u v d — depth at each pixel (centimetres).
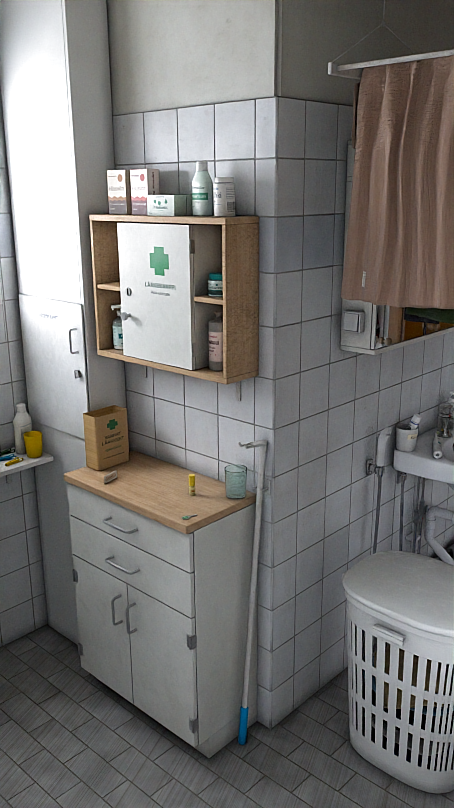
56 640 298.8
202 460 243.0
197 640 219.9
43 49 229.1
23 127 245.3
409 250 188.6
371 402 256.1
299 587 244.7
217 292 208.3
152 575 225.0
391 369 262.0
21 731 248.7
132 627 239.0
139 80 226.2
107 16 229.9
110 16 229.0
